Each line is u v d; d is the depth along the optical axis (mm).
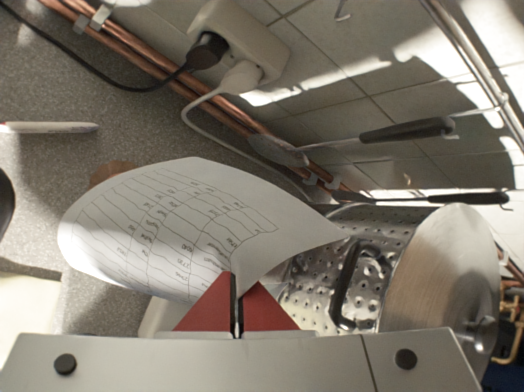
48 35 529
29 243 522
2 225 196
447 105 426
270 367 93
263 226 168
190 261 169
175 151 659
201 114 688
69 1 466
